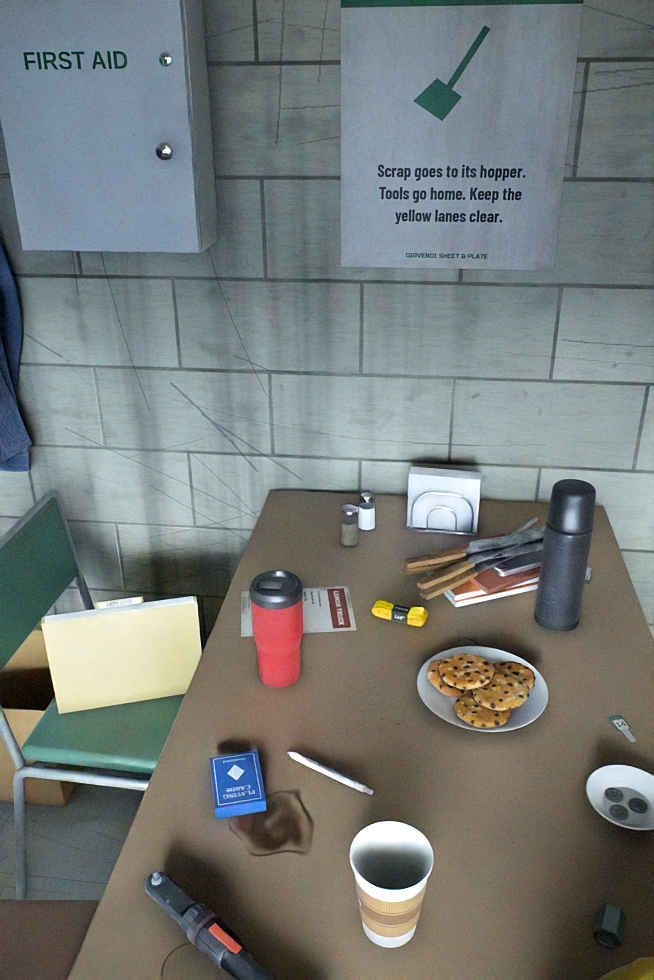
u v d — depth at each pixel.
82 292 1.815
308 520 1.804
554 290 1.692
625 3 1.458
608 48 1.492
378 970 0.897
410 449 1.887
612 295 1.682
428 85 1.551
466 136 1.582
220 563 2.088
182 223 1.572
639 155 1.563
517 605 1.510
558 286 1.687
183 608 1.645
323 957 0.910
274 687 1.312
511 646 1.402
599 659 1.369
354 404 1.855
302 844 1.044
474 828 1.064
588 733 1.216
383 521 1.797
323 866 1.015
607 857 1.023
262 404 1.882
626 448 1.823
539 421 1.820
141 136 1.511
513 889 0.984
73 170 1.553
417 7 1.497
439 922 0.947
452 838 1.051
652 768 1.154
